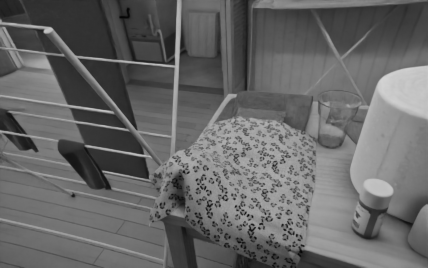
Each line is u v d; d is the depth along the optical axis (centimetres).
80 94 122.0
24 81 327.3
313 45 226.6
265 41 236.5
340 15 210.6
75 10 100.3
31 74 343.4
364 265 48.4
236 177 61.3
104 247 147.4
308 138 75.2
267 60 244.5
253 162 67.6
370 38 212.7
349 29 213.5
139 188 179.4
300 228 53.2
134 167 138.0
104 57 107.1
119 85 112.2
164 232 151.6
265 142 70.7
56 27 106.9
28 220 165.8
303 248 50.9
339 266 50.1
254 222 54.0
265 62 246.0
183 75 323.3
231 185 58.3
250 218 54.4
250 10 226.3
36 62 375.7
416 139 45.9
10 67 346.3
